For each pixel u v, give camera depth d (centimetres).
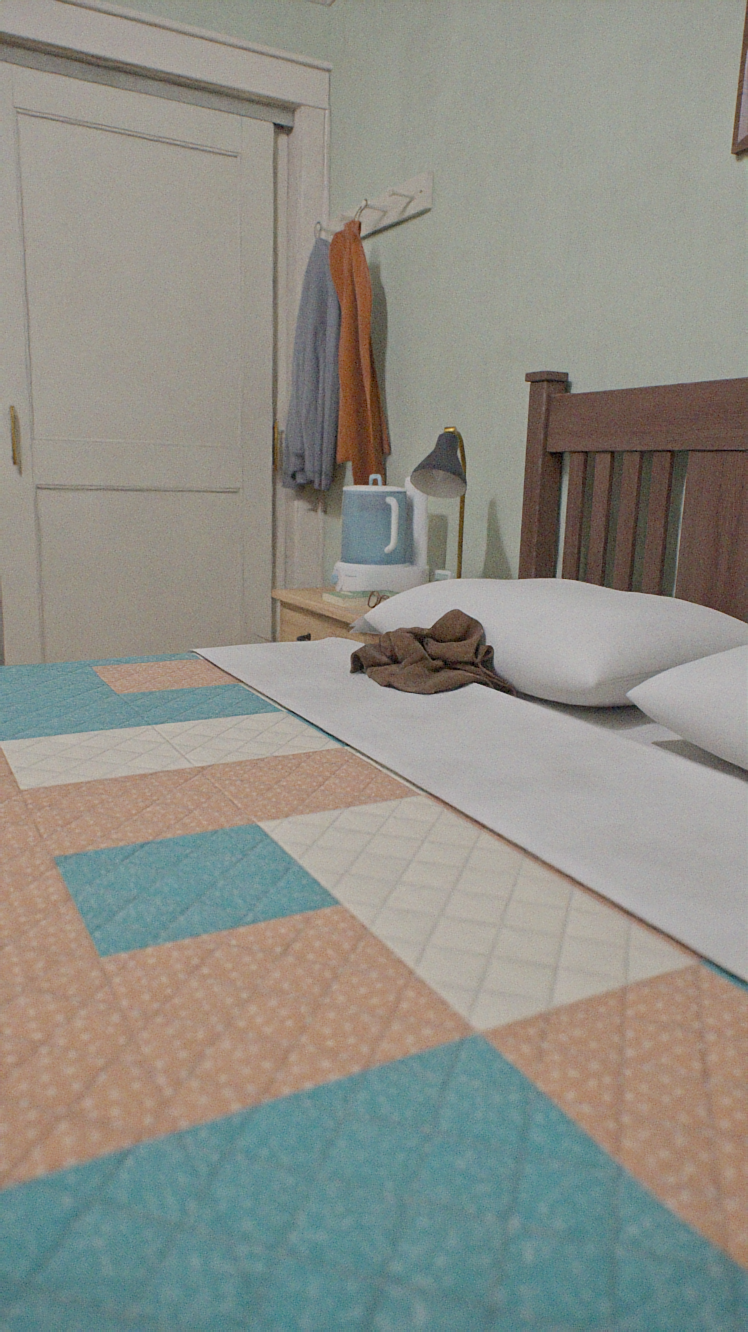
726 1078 53.1
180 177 279.6
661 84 174.3
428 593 164.3
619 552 185.1
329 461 288.1
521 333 215.7
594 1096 51.2
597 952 66.7
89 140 265.9
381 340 273.2
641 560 187.3
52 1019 56.9
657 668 131.6
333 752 112.1
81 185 267.1
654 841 85.2
